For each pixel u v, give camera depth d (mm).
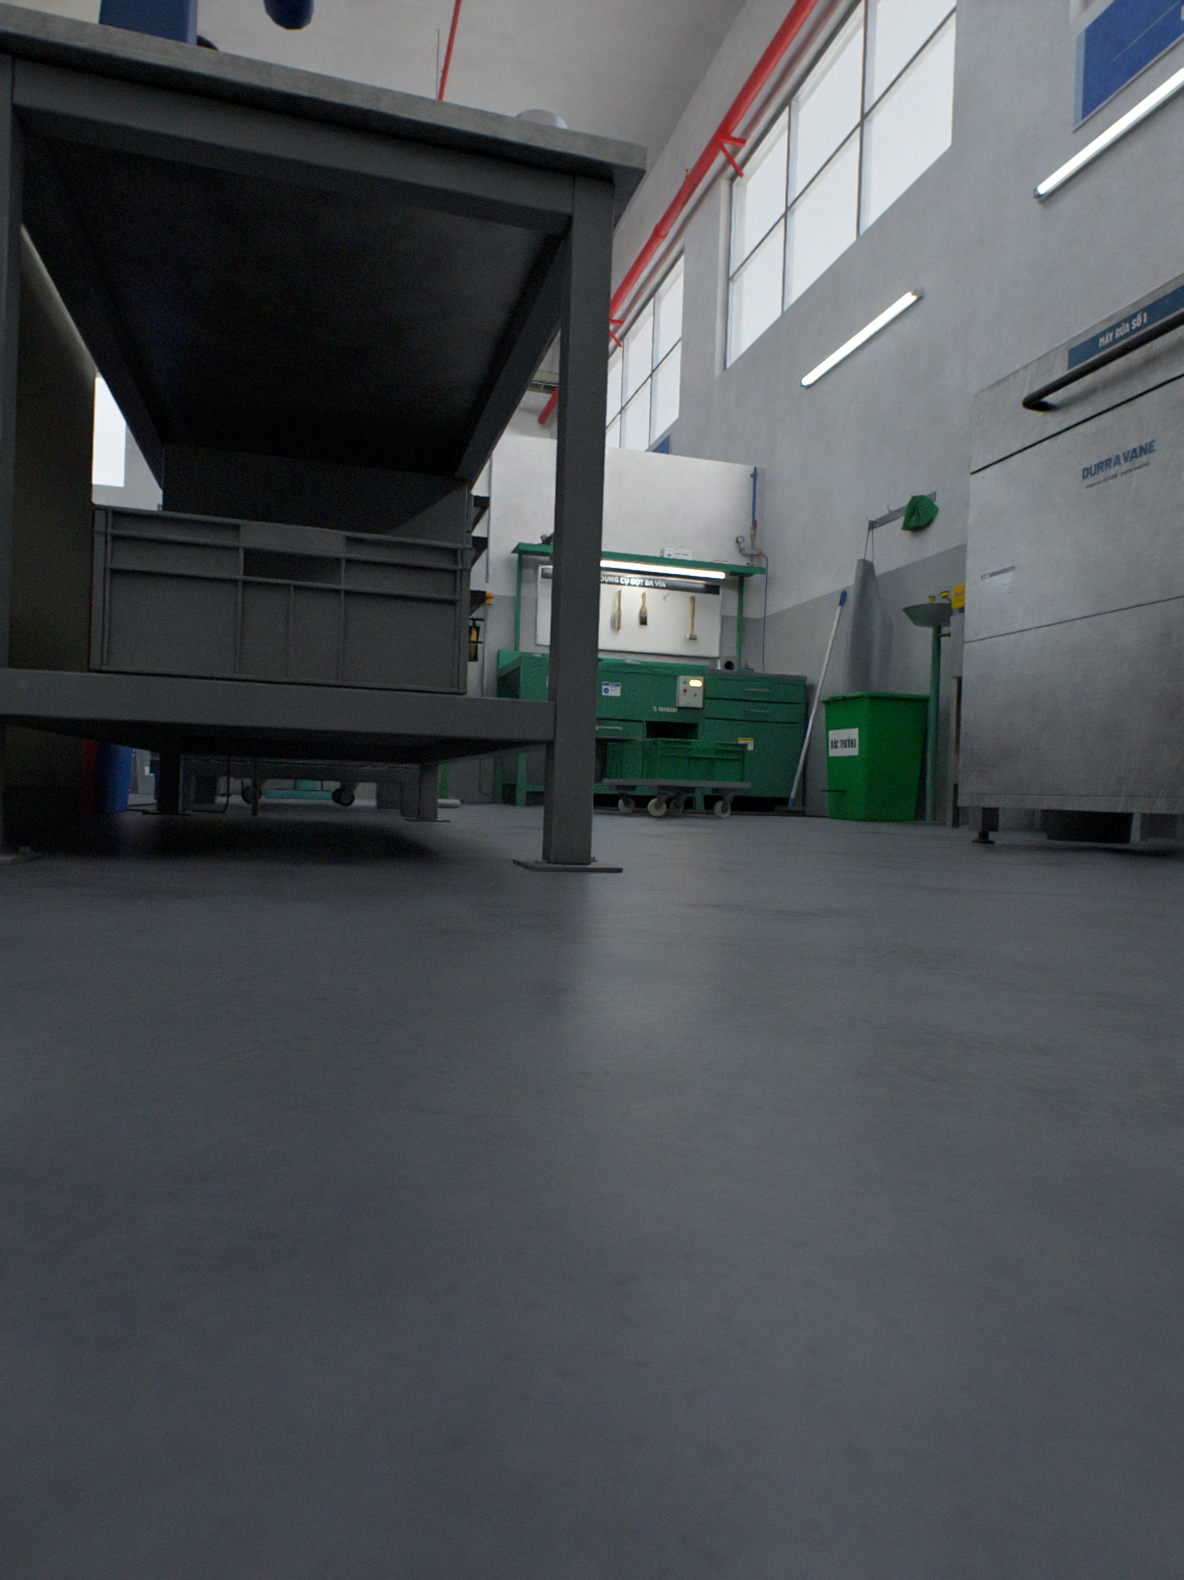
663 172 9171
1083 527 2090
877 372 5502
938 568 4902
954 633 3966
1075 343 2129
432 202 1139
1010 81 4498
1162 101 3637
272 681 1134
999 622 2337
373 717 1101
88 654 2000
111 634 1091
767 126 7166
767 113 7030
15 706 1005
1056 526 2166
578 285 1156
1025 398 2179
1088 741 2057
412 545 1188
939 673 4526
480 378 1741
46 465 1514
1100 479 2048
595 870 1142
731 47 7689
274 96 1042
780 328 6698
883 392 5437
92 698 1024
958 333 4808
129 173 1184
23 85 998
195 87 1033
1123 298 3817
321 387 1805
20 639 1411
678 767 4090
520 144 1106
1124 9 3843
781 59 6818
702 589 6719
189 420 1995
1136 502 1956
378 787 3739
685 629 6691
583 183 1156
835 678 5839
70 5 1562
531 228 1184
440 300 1466
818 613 6062
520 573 6344
